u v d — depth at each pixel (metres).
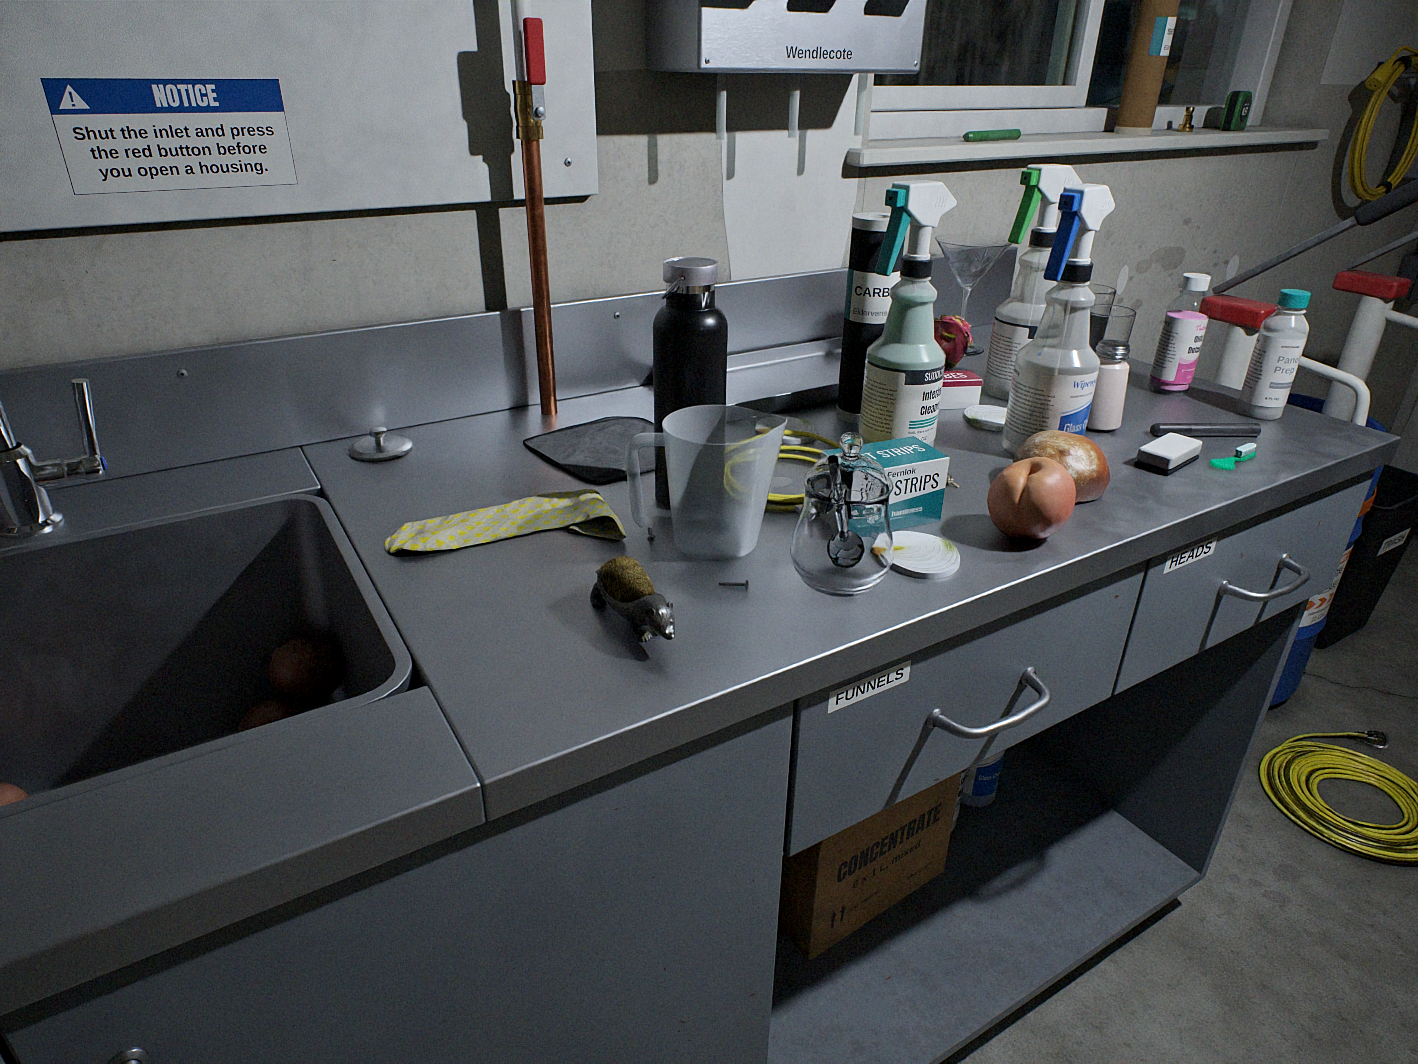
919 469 0.866
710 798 0.712
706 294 0.837
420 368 1.098
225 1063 0.565
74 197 0.856
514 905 0.644
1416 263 2.333
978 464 1.038
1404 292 1.685
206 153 0.896
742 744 0.707
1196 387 1.298
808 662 0.694
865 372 1.044
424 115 0.987
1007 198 1.524
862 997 1.296
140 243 0.913
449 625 0.729
